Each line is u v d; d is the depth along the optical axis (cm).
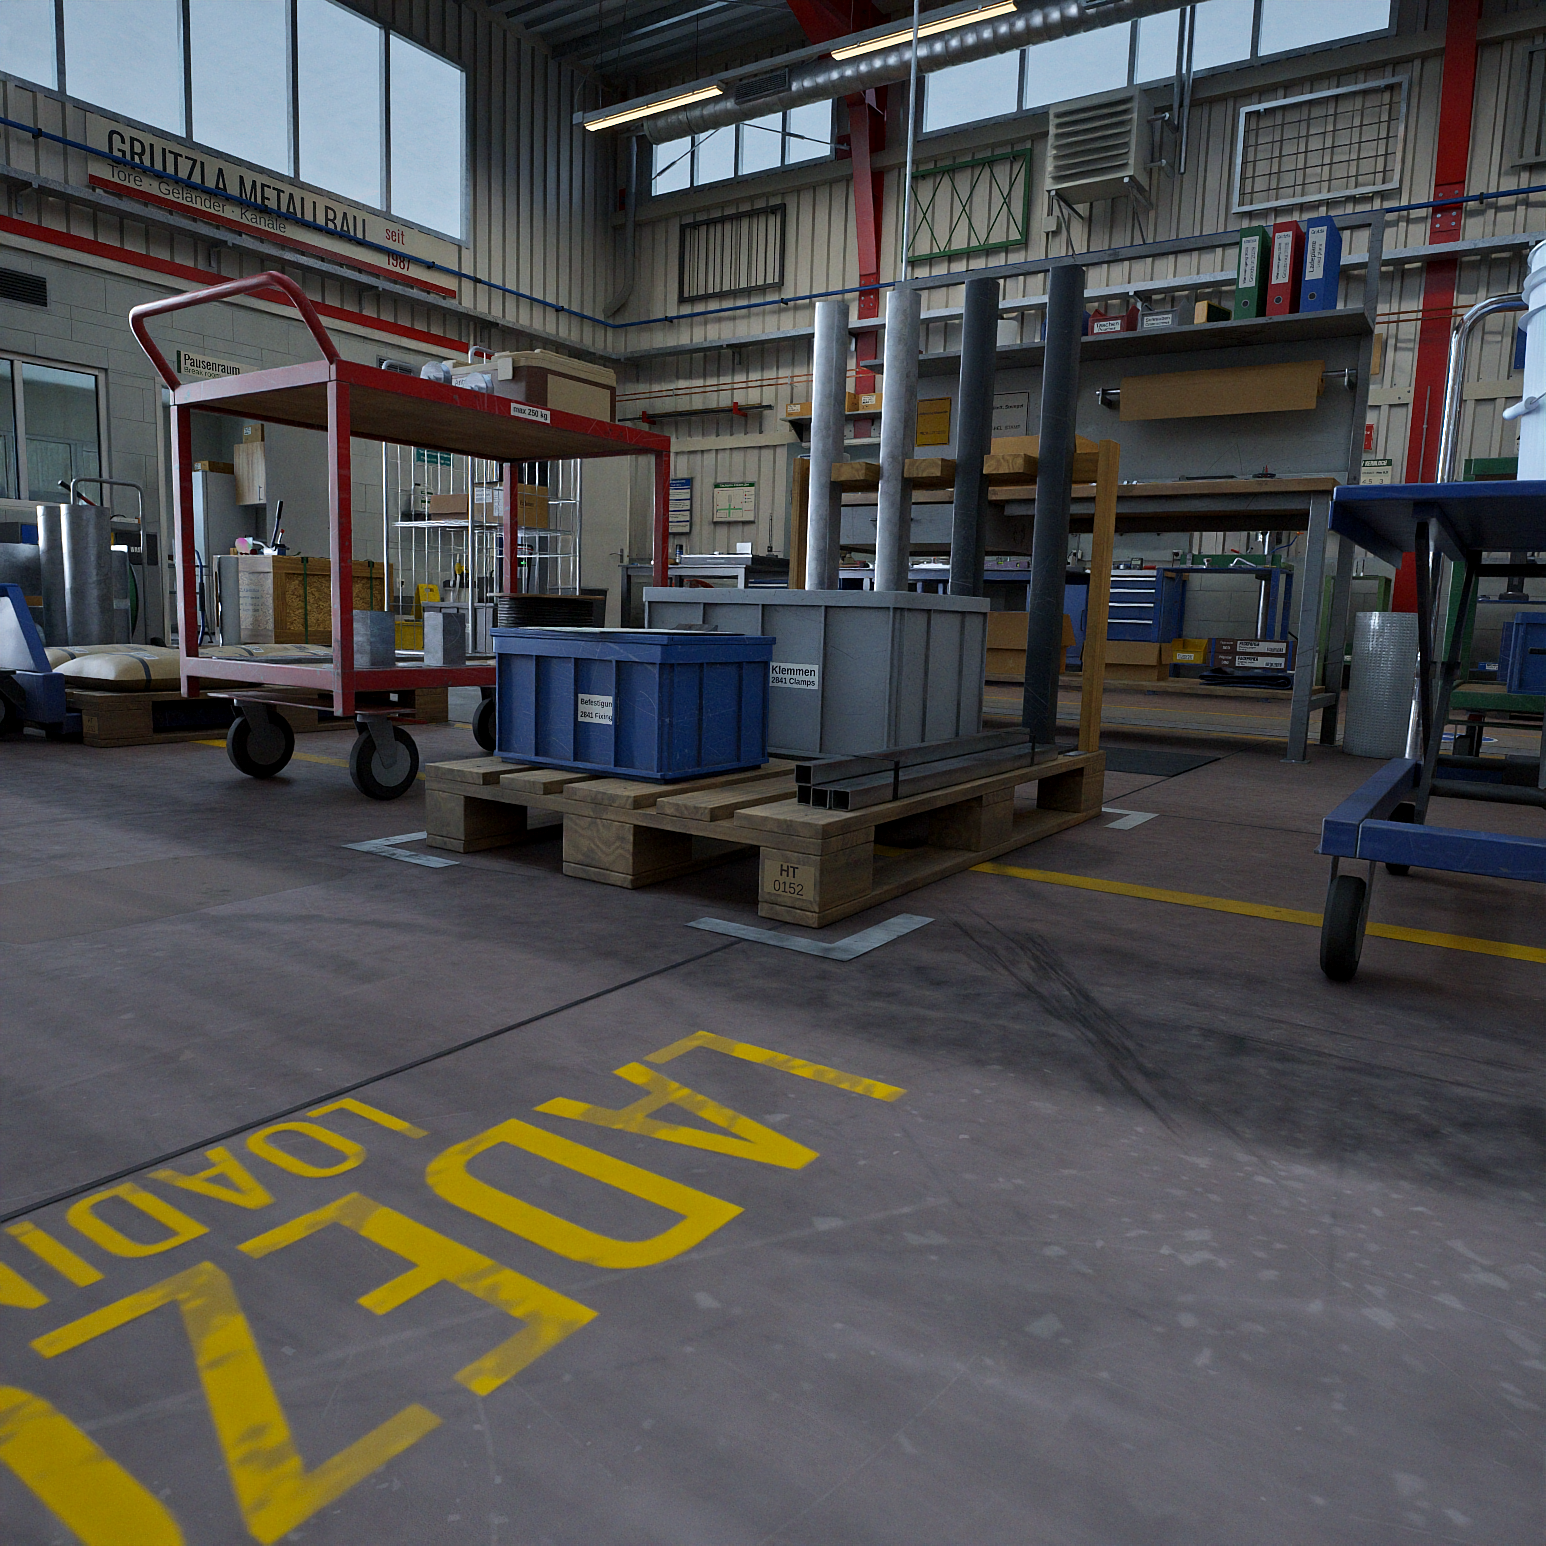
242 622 638.6
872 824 158.9
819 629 206.1
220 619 599.7
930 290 1054.8
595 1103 94.4
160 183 843.6
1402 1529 51.5
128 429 846.3
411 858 183.0
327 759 295.6
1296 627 903.9
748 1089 98.3
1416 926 160.8
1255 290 394.3
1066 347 228.8
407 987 121.5
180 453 243.6
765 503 1182.7
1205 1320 67.1
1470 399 822.3
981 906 164.5
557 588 891.6
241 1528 49.6
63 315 800.4
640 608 1288.1
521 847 194.9
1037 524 235.8
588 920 150.3
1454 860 123.2
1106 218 955.6
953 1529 51.0
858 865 156.7
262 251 892.6
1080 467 237.2
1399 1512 52.6
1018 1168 85.5
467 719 406.3
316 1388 58.8
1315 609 353.6
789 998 122.1
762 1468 54.3
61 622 425.9
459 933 142.3
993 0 785.8
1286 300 389.1
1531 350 148.1
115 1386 58.3
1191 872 192.2
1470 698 287.0
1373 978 135.7
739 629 216.2
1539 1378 62.5
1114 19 849.0
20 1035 104.4
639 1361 61.9
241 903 152.8
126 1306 64.8
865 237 1073.2
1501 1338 66.0
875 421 1101.2
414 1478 52.9
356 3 965.6
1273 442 423.2
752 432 1183.0
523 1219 75.8
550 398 267.5
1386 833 126.8
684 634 206.3
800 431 1140.4
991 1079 102.1
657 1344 63.4
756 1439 56.3
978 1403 59.4
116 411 837.7
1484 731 511.7
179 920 143.7
